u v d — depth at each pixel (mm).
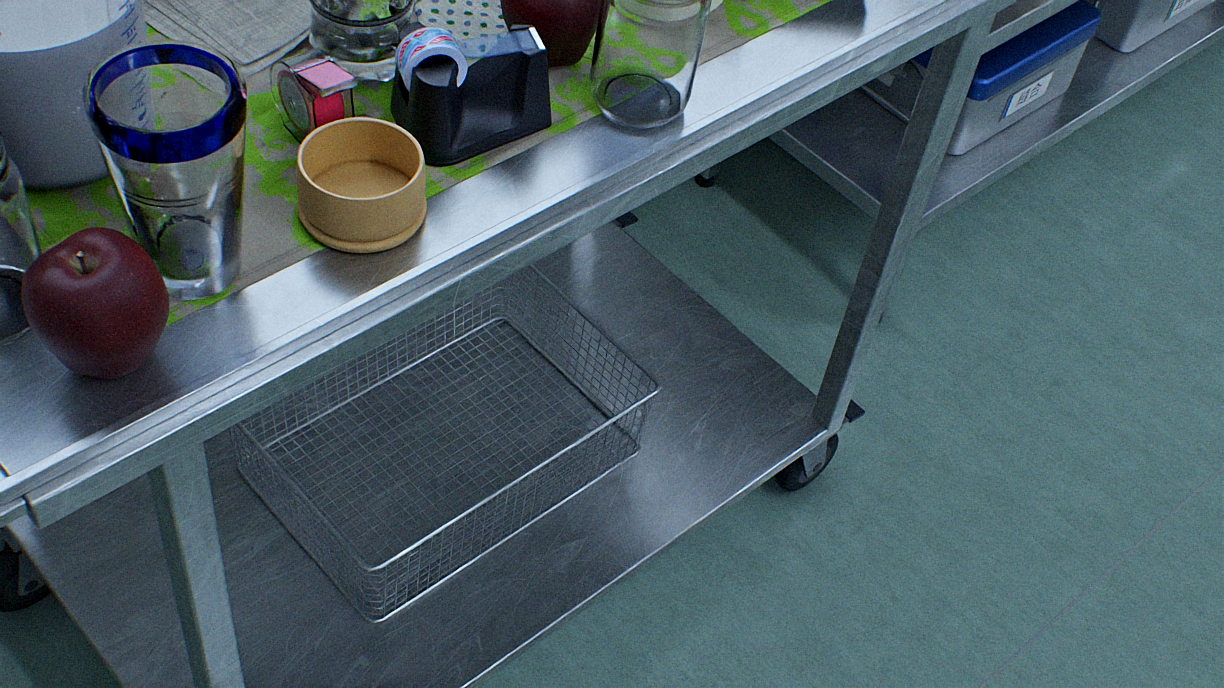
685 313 1869
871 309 1610
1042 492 1951
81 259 837
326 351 934
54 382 891
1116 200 2362
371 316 955
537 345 1805
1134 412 2064
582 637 1728
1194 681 1785
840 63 1186
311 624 1520
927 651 1770
